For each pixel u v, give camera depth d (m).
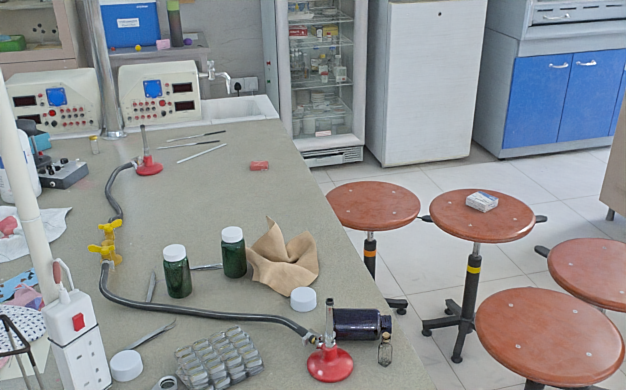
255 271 1.254
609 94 3.749
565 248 1.824
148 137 1.991
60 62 3.199
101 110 2.142
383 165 3.722
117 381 0.985
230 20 3.728
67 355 0.858
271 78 3.634
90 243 1.382
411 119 3.553
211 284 1.228
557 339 1.463
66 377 0.886
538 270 2.712
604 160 3.810
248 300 1.177
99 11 1.807
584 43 3.536
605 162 3.781
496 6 3.585
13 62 3.159
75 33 3.316
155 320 1.126
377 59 3.533
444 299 2.529
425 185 3.523
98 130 2.042
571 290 1.645
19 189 0.771
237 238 1.198
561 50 3.518
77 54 3.291
